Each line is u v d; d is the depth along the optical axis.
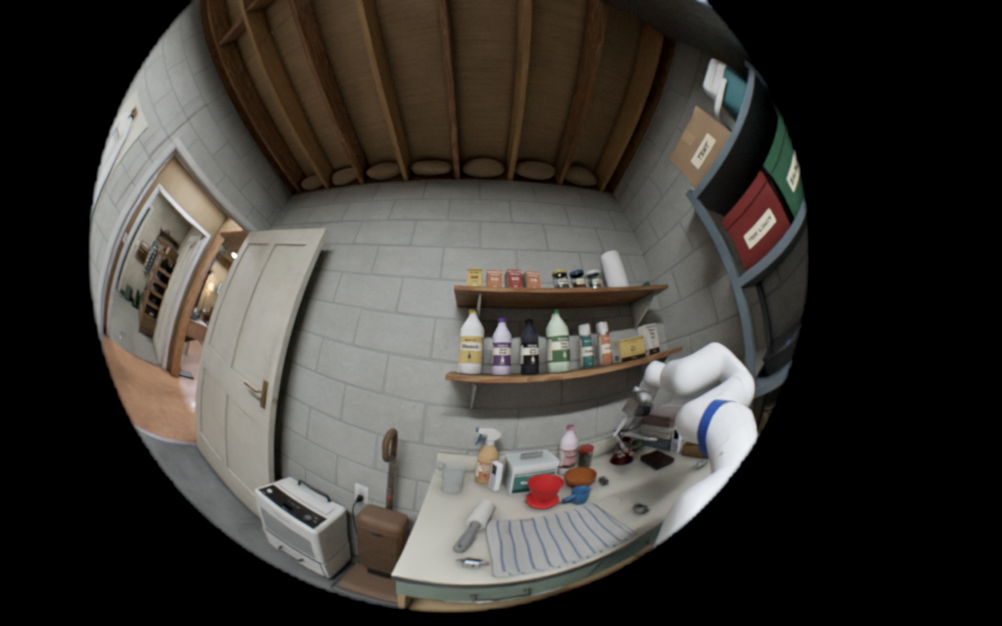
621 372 0.617
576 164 1.302
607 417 0.516
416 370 0.760
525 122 1.108
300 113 1.016
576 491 0.227
